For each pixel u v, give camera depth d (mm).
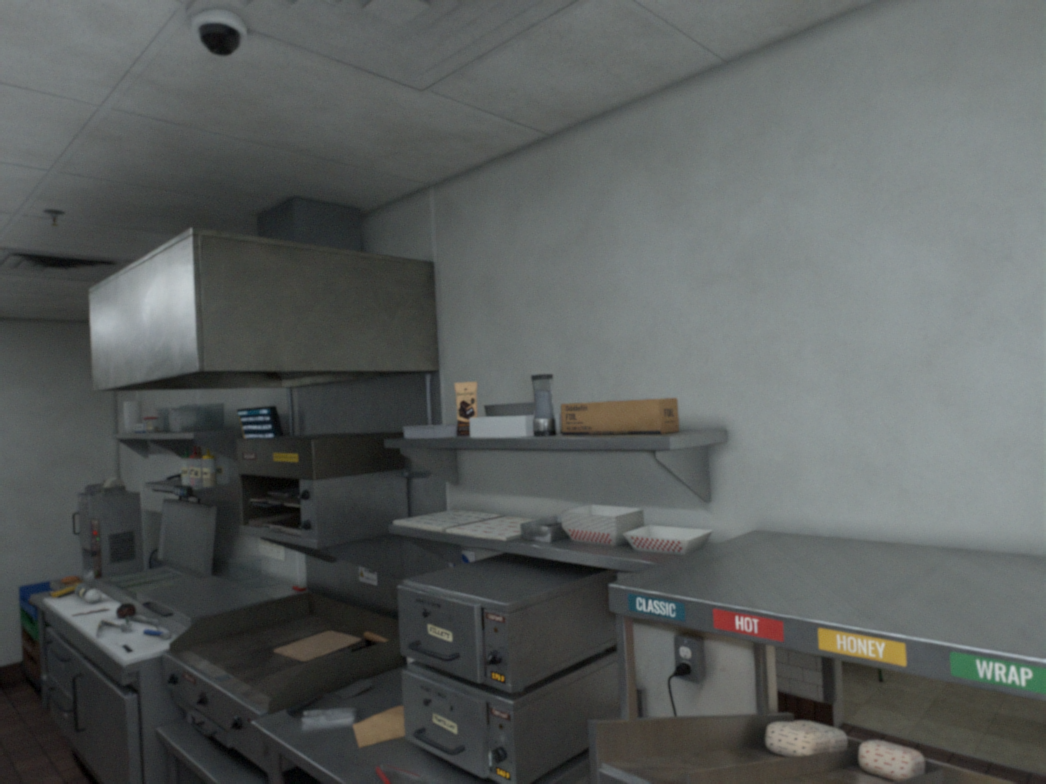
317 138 2112
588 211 2097
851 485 1579
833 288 1595
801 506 1662
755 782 1281
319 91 1805
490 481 2438
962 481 1421
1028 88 1322
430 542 2453
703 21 1562
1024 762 3250
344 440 2577
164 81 1702
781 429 1692
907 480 1495
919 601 1088
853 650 991
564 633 1772
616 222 2025
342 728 2046
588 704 1827
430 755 1859
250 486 2949
